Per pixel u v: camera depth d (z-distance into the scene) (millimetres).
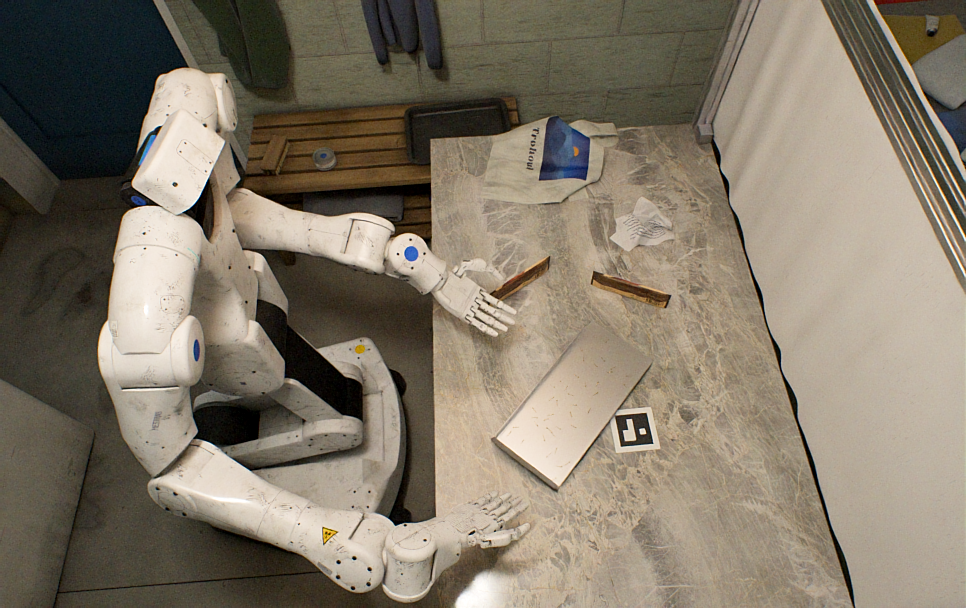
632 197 1632
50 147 2528
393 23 1834
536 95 2261
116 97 2356
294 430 1588
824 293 1214
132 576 1924
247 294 1105
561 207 1621
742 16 1428
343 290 2408
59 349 2308
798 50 1244
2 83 2265
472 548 1221
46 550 1835
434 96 2228
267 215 1179
